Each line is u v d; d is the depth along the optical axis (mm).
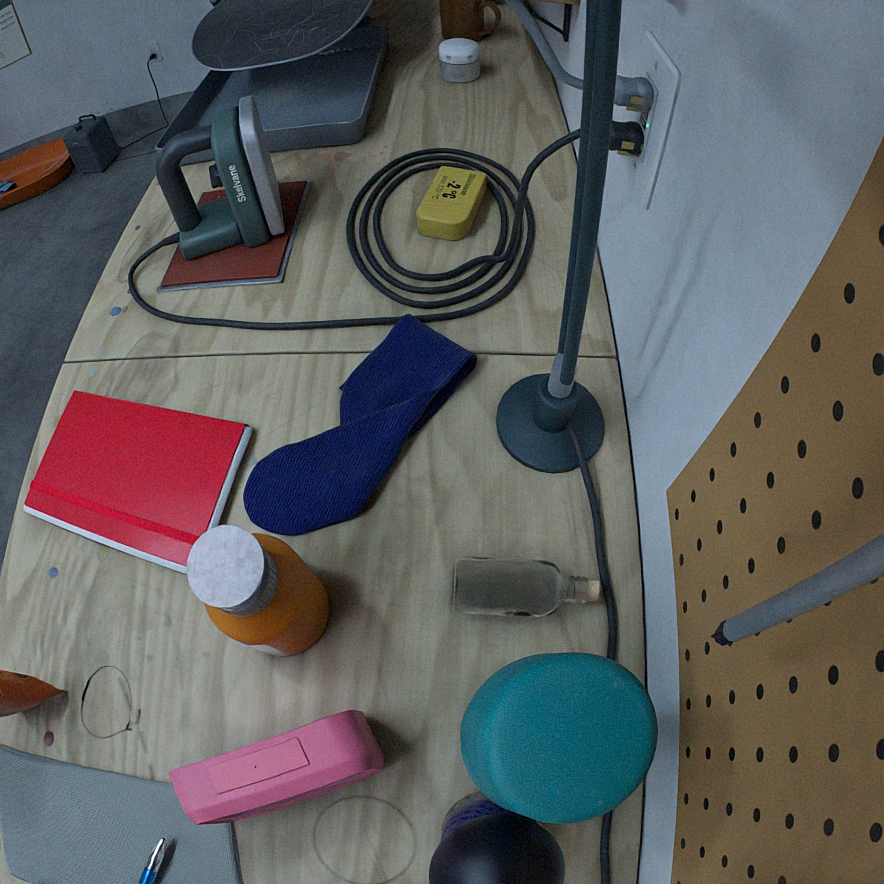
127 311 554
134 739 353
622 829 314
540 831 229
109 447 456
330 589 410
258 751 287
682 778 227
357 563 419
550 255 556
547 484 442
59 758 339
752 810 153
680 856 202
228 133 457
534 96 718
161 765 344
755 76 194
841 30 118
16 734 344
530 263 551
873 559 82
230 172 479
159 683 376
